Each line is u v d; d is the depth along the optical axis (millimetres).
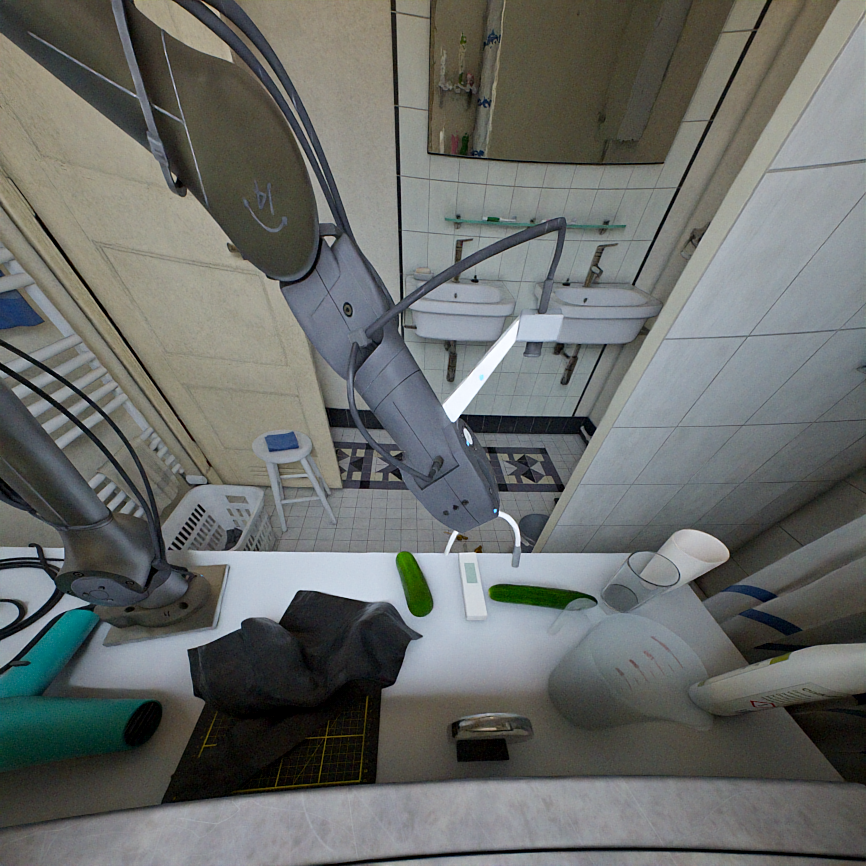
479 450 345
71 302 1229
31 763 333
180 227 1159
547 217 1734
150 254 1215
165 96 178
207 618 467
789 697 355
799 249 668
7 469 285
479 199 1672
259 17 1374
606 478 1066
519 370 2274
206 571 520
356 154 1569
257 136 187
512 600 511
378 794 157
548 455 2474
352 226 1723
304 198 204
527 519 1660
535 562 593
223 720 392
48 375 1055
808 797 172
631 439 953
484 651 472
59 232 1186
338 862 143
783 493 1178
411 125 1519
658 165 1657
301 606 491
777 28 1480
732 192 641
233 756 361
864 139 585
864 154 596
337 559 568
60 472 304
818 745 523
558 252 234
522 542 1551
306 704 358
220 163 190
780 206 622
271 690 348
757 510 1241
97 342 1298
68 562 353
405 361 277
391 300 283
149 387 1489
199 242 1183
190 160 189
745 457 1037
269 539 1731
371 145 1554
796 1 1453
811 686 333
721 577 1508
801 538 1241
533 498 2121
